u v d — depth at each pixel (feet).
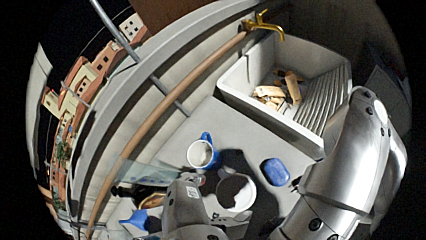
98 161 0.828
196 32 1.007
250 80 2.116
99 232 0.787
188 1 4.179
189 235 0.166
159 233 0.723
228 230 0.287
